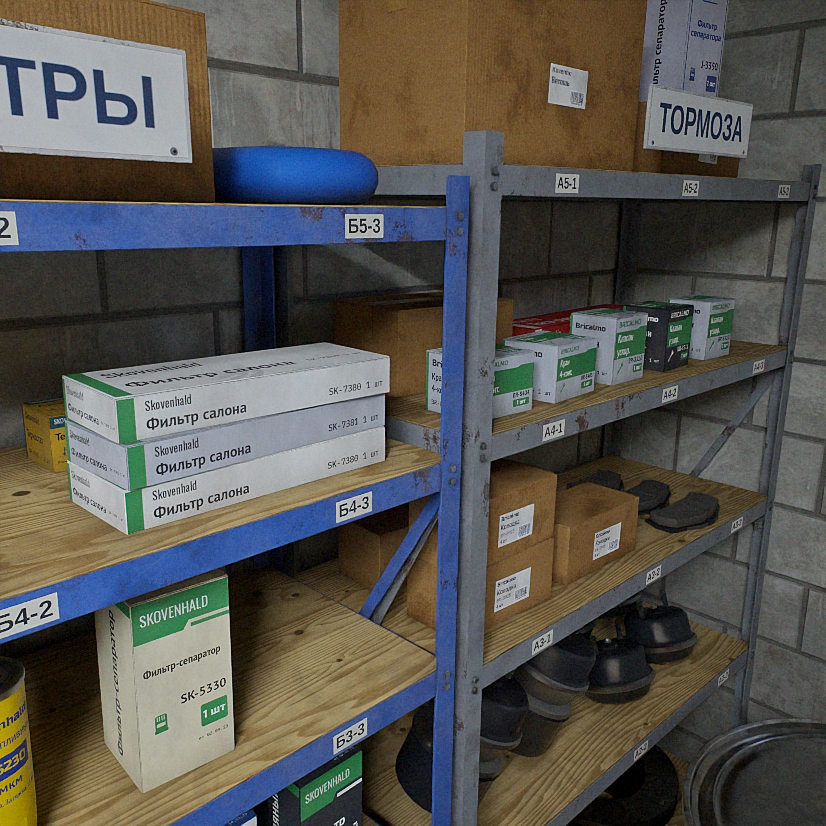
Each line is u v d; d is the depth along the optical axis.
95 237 0.752
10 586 0.780
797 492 2.151
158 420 0.905
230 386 0.959
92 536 0.895
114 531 0.909
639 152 1.610
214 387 0.945
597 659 1.922
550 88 1.334
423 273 1.779
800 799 1.251
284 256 1.461
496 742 1.507
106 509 0.926
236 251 1.436
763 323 2.139
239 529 0.931
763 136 2.064
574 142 1.401
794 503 2.161
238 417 0.975
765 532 2.156
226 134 1.379
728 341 1.924
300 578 1.637
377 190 1.267
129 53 0.736
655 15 1.638
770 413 2.121
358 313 1.511
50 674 1.233
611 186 1.341
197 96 0.901
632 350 1.617
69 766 1.037
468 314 1.170
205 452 0.947
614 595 1.624
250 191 1.008
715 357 1.896
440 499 1.176
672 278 2.297
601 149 1.453
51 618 0.791
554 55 1.325
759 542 2.202
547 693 1.694
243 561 1.577
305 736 1.095
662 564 1.755
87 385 0.922
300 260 1.538
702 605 2.404
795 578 2.194
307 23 1.454
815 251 2.021
